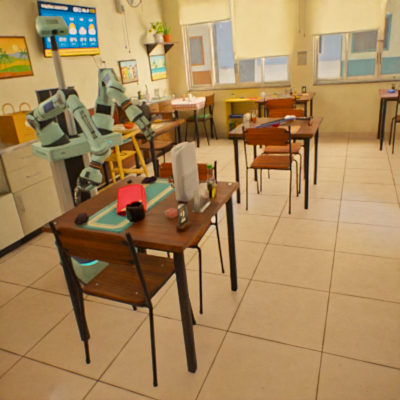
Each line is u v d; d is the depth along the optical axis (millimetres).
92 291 1776
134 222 1774
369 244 2813
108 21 5036
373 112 5694
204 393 1707
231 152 5713
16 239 3176
